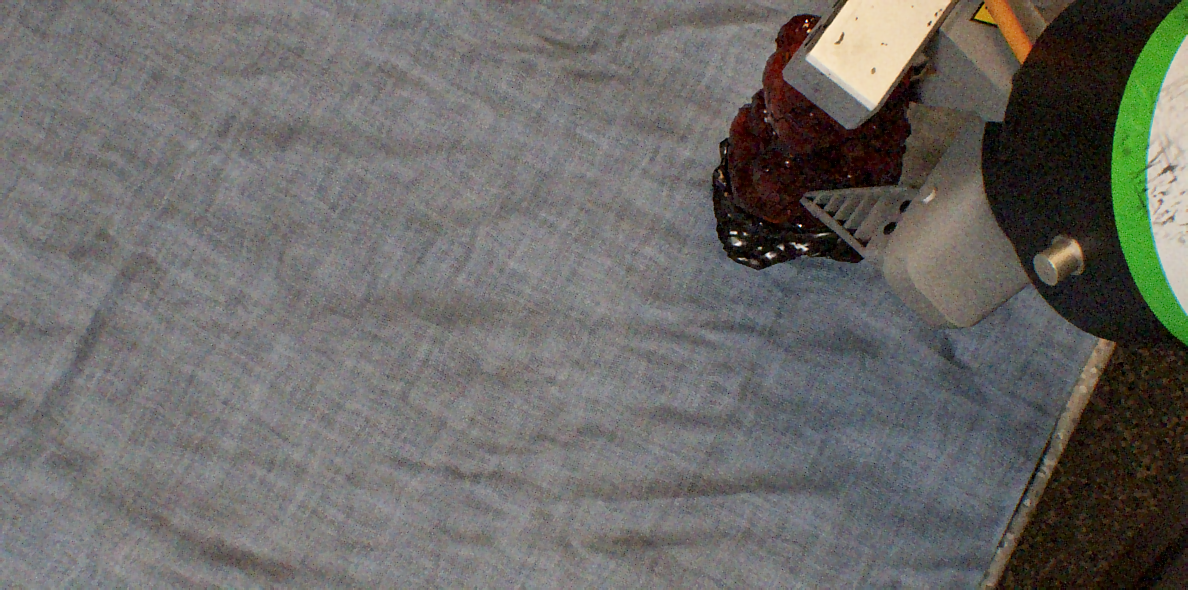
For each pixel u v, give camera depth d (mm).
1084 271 709
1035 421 915
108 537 893
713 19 957
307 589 896
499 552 902
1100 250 696
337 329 926
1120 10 709
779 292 931
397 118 951
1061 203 704
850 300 930
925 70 862
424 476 910
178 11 964
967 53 732
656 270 933
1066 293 723
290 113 951
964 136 789
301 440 914
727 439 914
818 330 925
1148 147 667
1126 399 1872
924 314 788
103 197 941
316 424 915
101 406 917
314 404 918
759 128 883
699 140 949
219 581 890
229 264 933
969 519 905
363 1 959
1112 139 683
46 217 939
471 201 941
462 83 953
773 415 917
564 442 914
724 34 955
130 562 890
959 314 783
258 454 912
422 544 903
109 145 947
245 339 925
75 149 947
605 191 943
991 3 724
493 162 946
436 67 955
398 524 905
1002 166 724
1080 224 699
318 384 920
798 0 964
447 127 950
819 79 722
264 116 951
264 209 940
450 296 930
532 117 949
